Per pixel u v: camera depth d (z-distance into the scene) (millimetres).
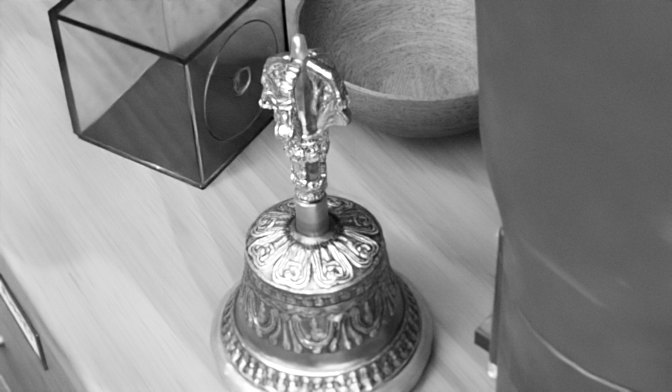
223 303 581
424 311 566
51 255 628
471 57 683
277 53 489
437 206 625
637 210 288
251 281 535
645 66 263
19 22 771
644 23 257
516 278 346
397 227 618
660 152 273
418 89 677
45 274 620
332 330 525
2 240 640
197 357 573
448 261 599
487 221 614
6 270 642
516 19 295
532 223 325
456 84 676
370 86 679
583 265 313
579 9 271
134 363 575
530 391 358
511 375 369
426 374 553
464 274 592
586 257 311
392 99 604
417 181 639
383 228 618
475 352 559
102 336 588
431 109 603
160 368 571
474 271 593
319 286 516
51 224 644
